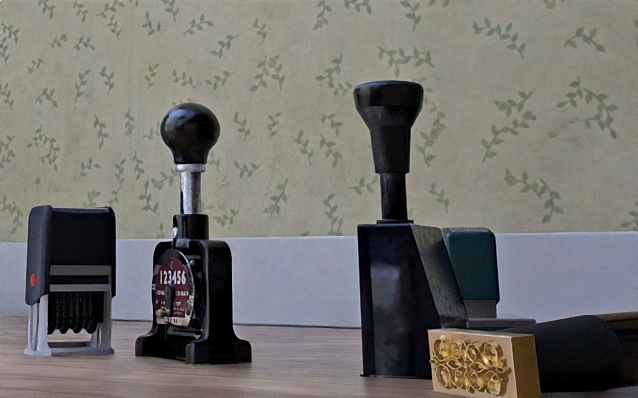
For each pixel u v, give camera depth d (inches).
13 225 53.73
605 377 20.27
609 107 39.35
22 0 56.40
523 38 41.58
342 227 44.13
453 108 42.55
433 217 42.13
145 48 51.40
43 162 53.47
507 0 42.22
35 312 29.80
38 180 53.42
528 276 39.22
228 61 48.71
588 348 20.18
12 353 29.83
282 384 21.98
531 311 38.92
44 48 54.90
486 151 41.50
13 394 20.17
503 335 19.24
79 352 29.13
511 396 18.83
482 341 19.58
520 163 40.71
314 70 46.24
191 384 21.95
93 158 51.81
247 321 45.04
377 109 25.51
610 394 20.33
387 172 25.44
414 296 23.46
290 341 34.91
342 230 44.10
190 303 26.97
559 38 40.83
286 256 44.65
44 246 29.42
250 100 47.68
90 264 29.79
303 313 43.74
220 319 26.69
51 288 29.23
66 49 54.09
